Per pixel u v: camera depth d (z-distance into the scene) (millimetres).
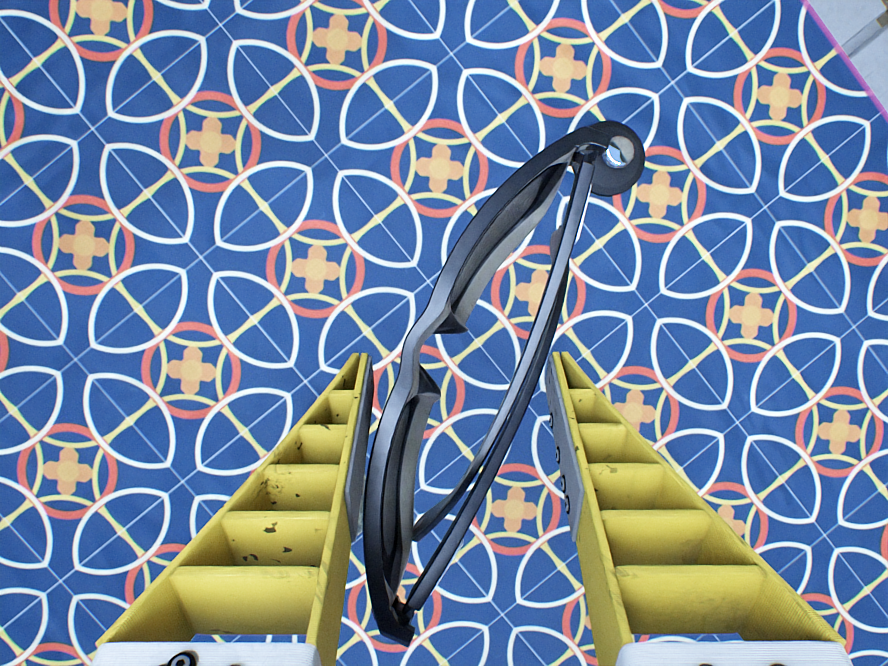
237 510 132
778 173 430
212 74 406
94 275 410
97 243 408
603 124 415
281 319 418
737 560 122
